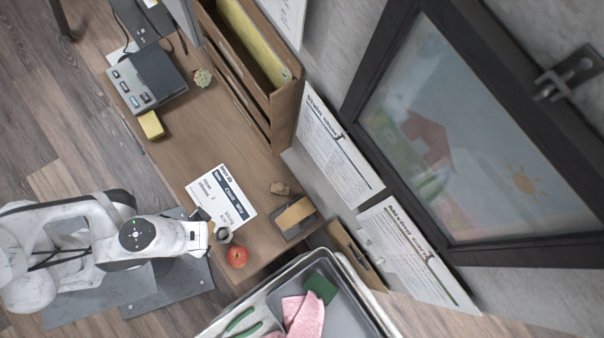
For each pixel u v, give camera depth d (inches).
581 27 8.84
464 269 21.76
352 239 42.52
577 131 9.66
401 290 36.83
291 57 25.09
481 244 16.56
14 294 34.50
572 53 9.27
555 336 80.69
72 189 81.83
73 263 41.44
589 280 13.48
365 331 47.54
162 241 32.66
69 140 84.07
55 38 89.02
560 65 9.67
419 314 80.13
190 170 50.19
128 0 58.91
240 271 47.78
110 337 76.04
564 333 80.92
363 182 25.78
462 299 22.63
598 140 9.64
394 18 12.66
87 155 83.57
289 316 47.23
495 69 10.29
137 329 76.60
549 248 12.67
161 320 77.19
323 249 49.21
